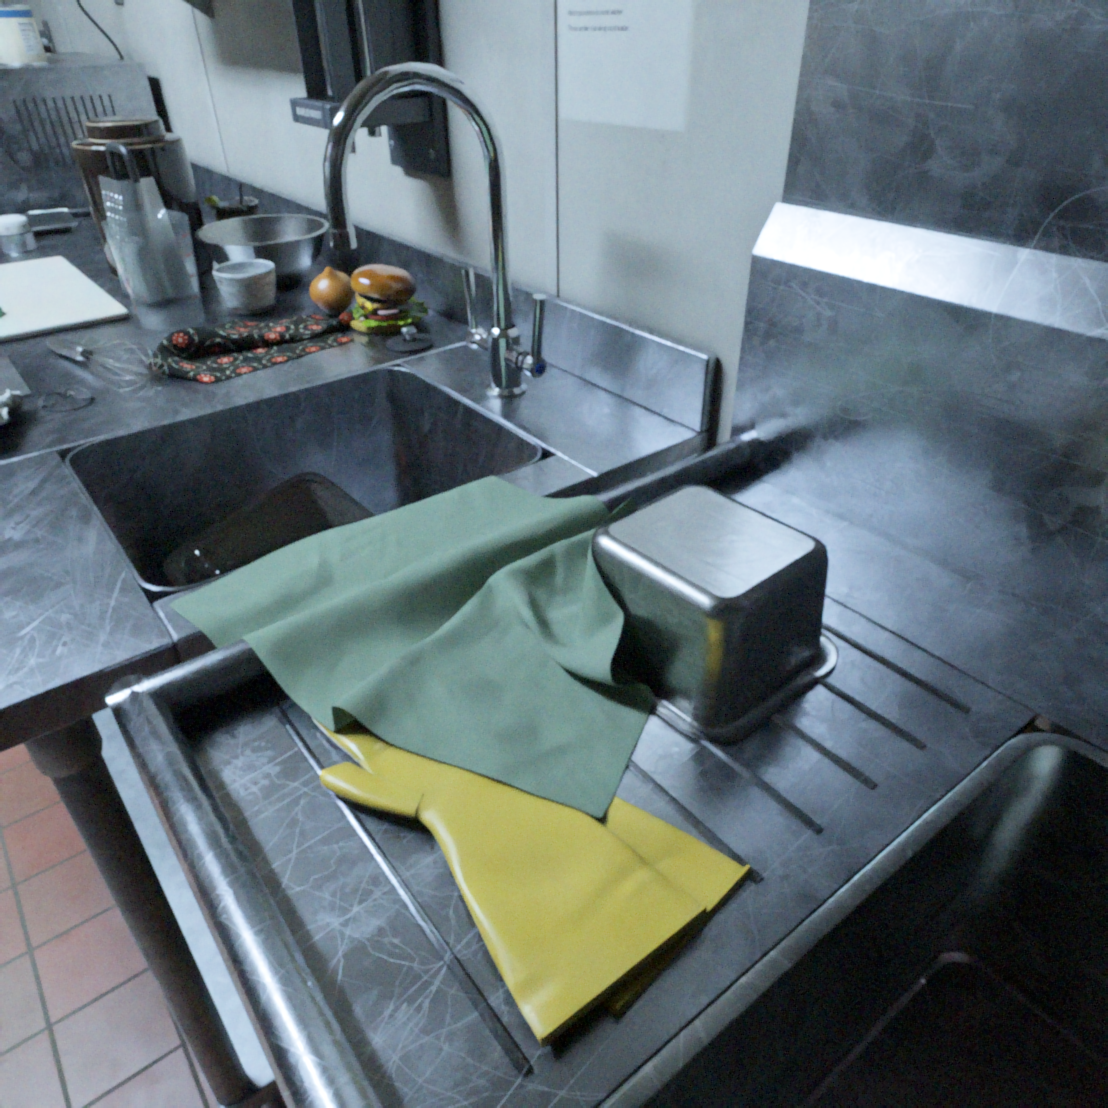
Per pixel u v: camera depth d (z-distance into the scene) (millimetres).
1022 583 670
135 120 1366
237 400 1030
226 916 420
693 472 814
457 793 508
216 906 426
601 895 449
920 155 647
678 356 915
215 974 1121
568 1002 402
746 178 785
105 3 2163
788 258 739
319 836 503
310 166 1534
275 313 1317
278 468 1089
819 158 715
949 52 606
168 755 508
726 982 425
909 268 662
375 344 1191
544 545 719
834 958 479
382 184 1344
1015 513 654
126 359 1154
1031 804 587
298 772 545
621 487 777
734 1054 437
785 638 576
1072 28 544
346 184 802
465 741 541
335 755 557
